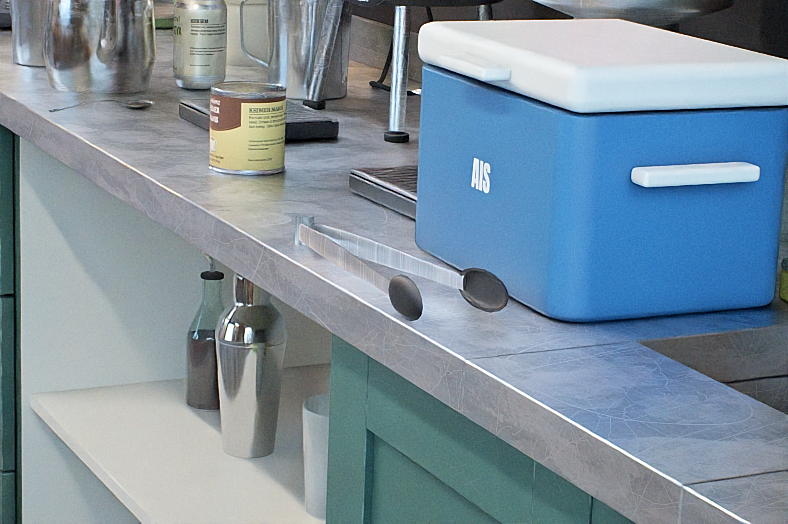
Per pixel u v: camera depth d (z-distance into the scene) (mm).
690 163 1434
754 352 1444
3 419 2553
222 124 1911
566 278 1422
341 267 1544
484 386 1308
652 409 1240
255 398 2305
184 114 2195
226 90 1960
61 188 2493
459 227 1560
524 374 1303
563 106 1400
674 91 1413
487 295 1457
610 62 1408
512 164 1470
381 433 1517
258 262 1651
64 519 2603
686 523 1105
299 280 1576
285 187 1867
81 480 2600
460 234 1559
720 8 1798
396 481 1517
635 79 1398
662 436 1189
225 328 2293
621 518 1213
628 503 1159
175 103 2316
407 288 1410
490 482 1364
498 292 1445
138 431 2411
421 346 1388
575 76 1382
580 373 1310
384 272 1559
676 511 1114
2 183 2478
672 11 1765
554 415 1228
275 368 2307
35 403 2518
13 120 2304
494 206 1502
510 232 1480
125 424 2434
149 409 2495
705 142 1435
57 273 2517
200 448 2359
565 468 1221
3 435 2558
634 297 1441
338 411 1587
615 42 1521
